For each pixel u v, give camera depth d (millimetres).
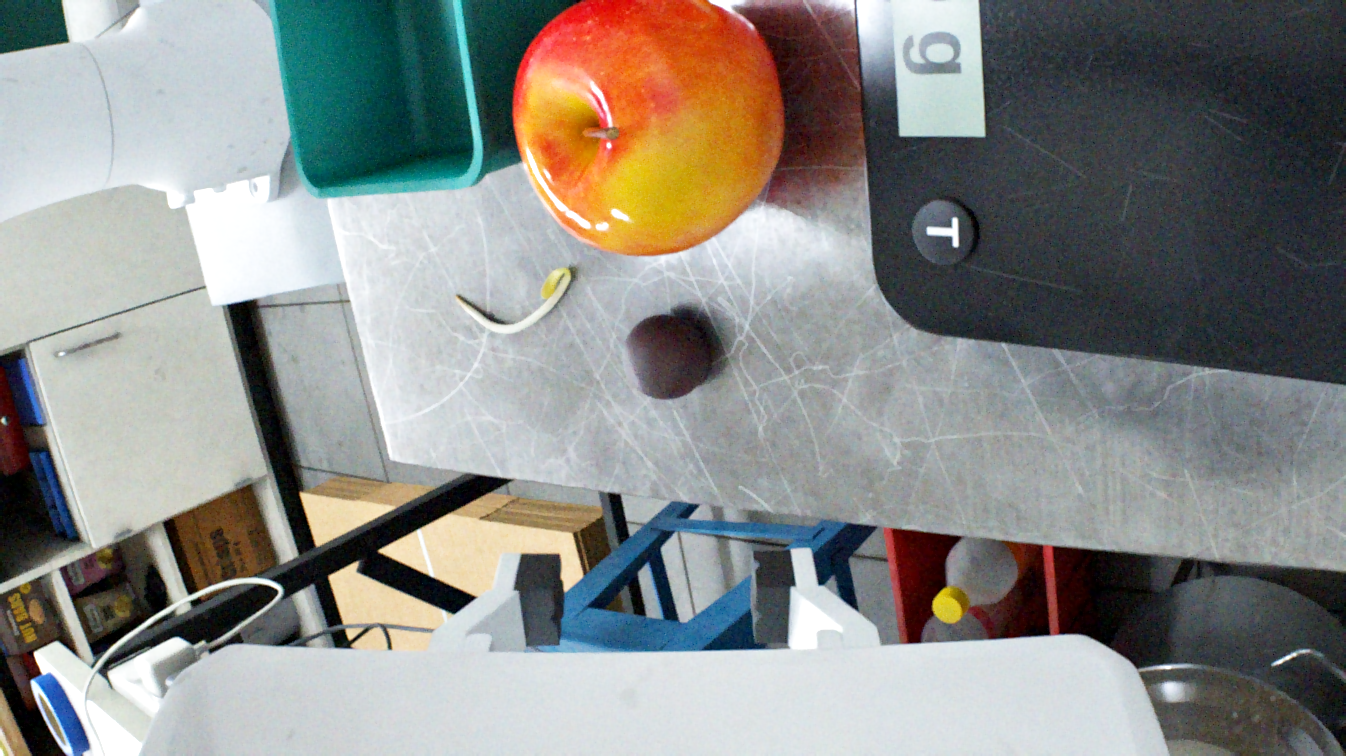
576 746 181
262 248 812
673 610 1426
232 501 2333
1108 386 265
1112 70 222
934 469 309
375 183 342
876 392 314
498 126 309
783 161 309
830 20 283
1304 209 204
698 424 364
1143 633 925
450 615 1956
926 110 255
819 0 283
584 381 395
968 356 290
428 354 454
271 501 2328
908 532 1190
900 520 322
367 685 195
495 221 398
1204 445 252
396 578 1138
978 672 194
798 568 241
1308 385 230
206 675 194
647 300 361
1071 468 280
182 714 182
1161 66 215
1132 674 190
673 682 195
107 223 1961
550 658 203
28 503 2255
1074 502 282
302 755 178
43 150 592
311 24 362
